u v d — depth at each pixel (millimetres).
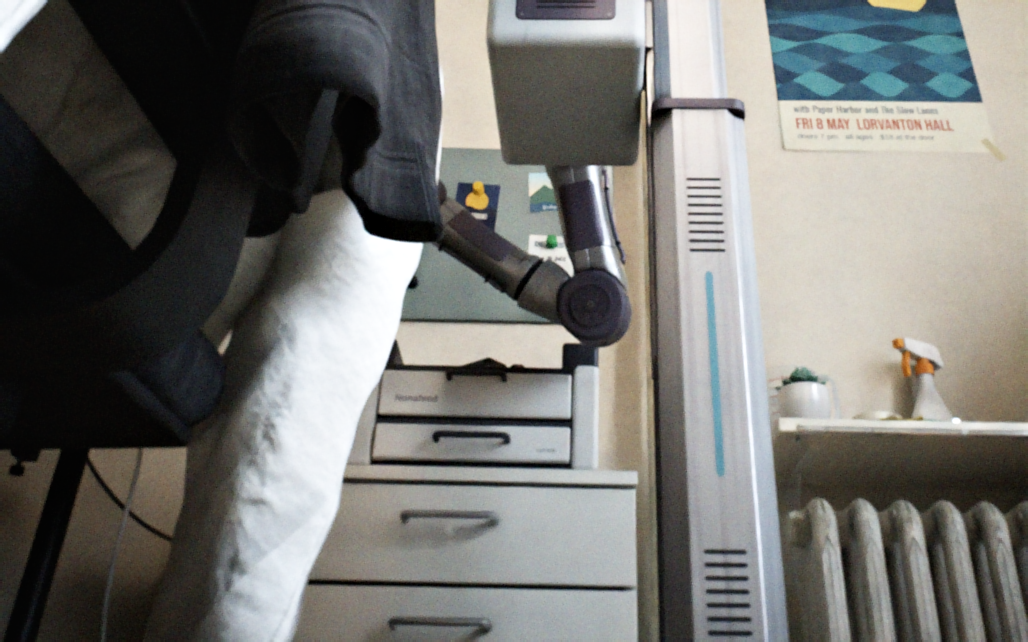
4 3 333
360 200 621
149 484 1855
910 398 1987
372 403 1548
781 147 2307
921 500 1879
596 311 1487
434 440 1508
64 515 1554
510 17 1283
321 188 709
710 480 1024
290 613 566
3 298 438
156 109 553
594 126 1404
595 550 1426
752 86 2401
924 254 2165
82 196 503
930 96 2397
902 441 1685
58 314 432
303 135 461
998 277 2139
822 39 2484
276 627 555
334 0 435
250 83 422
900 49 2473
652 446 1840
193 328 485
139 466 1694
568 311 1494
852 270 2139
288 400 629
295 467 613
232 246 502
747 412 1063
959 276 2138
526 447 1514
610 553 1424
